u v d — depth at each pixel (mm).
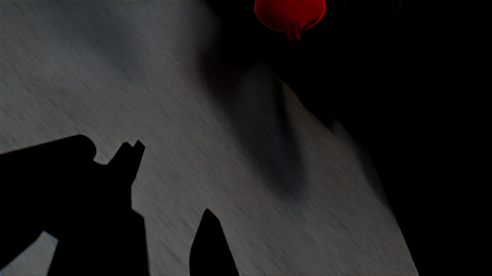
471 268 92
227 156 249
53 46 208
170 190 187
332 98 333
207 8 486
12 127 151
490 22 191
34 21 213
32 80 178
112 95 212
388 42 221
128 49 263
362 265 265
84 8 264
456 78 149
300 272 210
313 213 272
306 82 347
